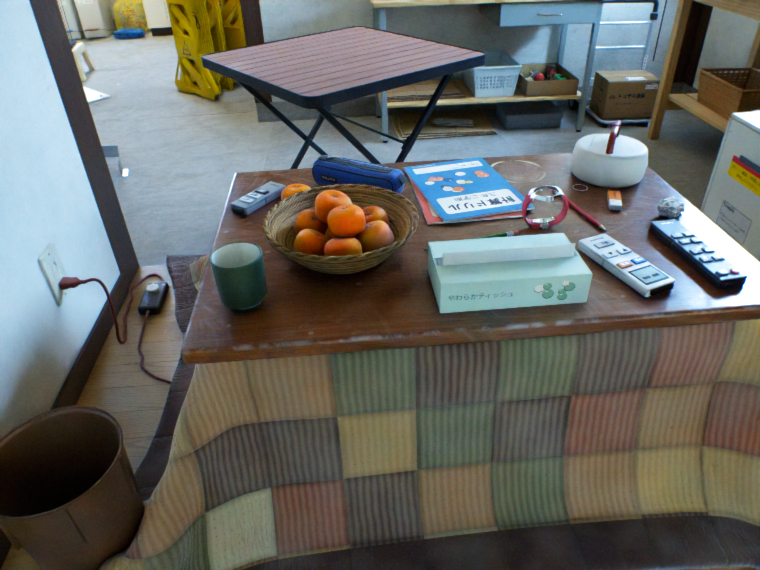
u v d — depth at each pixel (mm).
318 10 3168
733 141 1351
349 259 821
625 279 854
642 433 940
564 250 826
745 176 1319
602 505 947
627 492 955
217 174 2866
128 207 2591
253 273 784
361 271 906
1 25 1033
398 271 903
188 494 843
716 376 902
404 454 918
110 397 1226
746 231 1330
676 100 2903
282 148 3130
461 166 1210
